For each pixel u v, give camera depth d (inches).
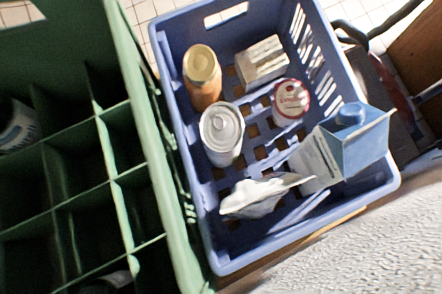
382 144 12.32
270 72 20.39
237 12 53.02
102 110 17.77
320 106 20.31
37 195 19.53
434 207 14.46
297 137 21.09
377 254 11.83
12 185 17.69
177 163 18.93
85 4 14.19
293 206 19.33
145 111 10.80
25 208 18.05
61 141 16.95
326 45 17.16
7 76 16.02
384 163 14.83
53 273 18.36
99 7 14.71
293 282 14.32
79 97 20.25
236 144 16.15
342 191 19.56
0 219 16.23
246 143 20.51
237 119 16.56
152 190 19.69
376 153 12.42
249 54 20.65
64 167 17.64
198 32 19.19
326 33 16.77
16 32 14.05
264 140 20.56
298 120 20.94
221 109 16.72
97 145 19.55
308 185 17.16
